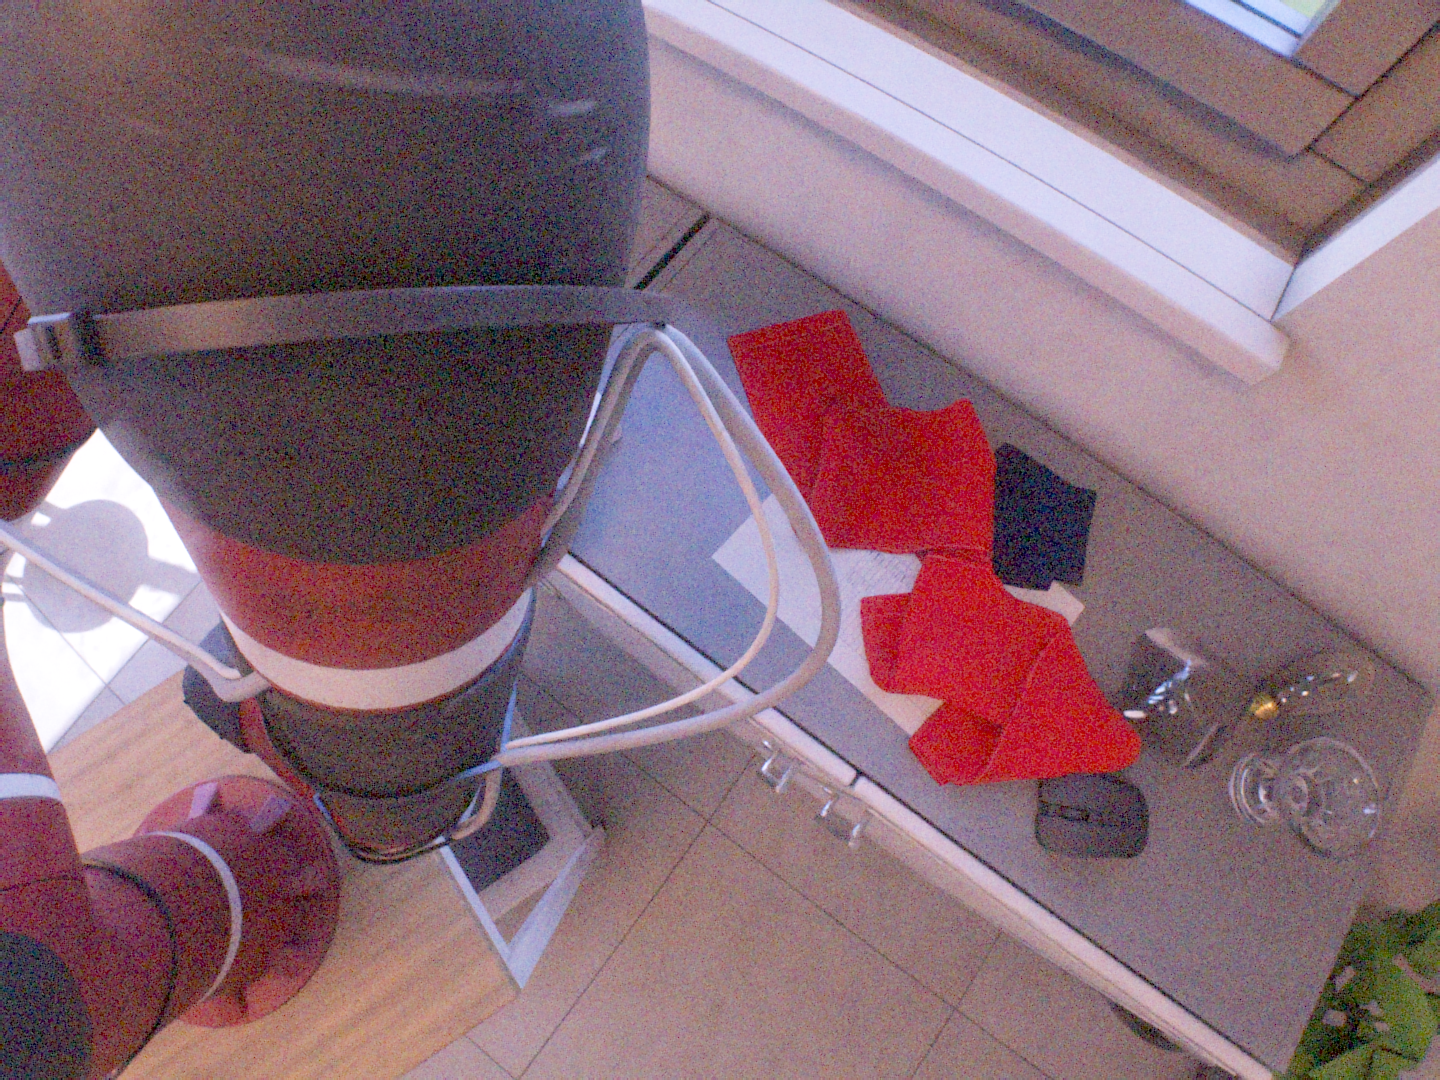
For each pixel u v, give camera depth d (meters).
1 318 0.191
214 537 0.110
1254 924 0.516
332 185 0.065
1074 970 0.712
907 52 0.491
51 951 0.248
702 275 0.693
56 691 1.305
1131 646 0.585
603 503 0.619
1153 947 0.512
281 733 0.207
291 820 0.536
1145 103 0.457
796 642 0.584
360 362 0.080
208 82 0.057
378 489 0.097
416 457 0.095
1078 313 0.528
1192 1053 0.556
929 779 0.552
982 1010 1.161
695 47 0.509
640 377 0.658
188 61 0.056
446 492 0.104
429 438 0.093
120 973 0.311
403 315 0.071
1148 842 0.537
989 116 0.473
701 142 0.646
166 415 0.083
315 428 0.085
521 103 0.071
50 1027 0.243
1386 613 0.548
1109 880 0.528
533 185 0.077
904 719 0.565
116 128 0.058
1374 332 0.384
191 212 0.063
